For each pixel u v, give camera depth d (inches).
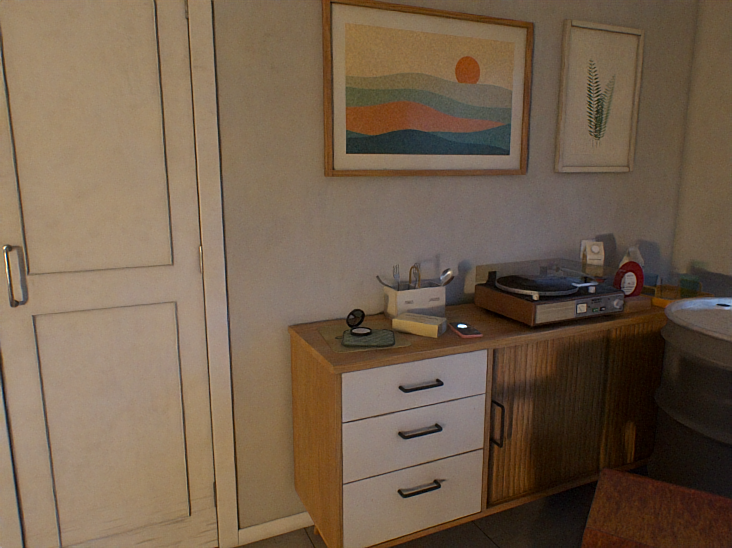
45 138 60.16
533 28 84.41
